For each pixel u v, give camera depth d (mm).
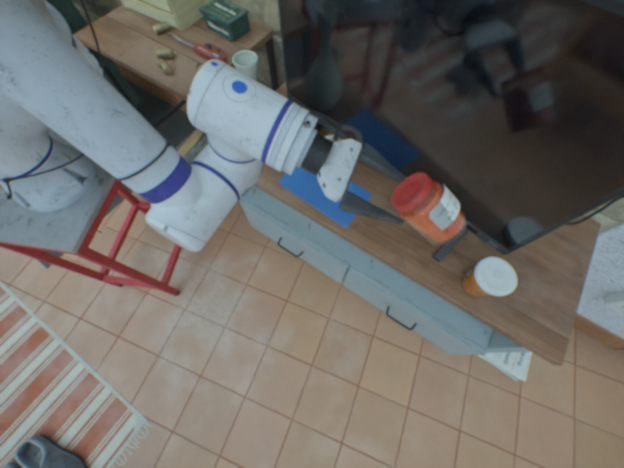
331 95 674
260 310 1189
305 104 775
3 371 1087
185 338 1142
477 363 1108
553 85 360
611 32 295
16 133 581
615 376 1091
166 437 1005
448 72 442
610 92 327
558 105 370
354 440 1004
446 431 1016
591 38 308
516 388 1073
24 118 582
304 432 1013
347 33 525
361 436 1009
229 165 457
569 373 1094
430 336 1009
